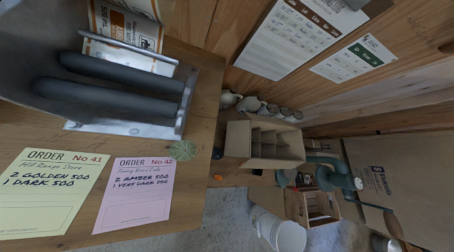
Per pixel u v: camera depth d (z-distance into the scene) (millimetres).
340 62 416
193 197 250
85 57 145
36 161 182
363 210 822
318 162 526
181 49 360
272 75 484
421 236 631
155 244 830
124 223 197
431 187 641
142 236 202
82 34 155
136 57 177
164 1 146
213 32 342
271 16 283
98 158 210
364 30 313
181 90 186
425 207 641
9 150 176
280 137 618
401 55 377
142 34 174
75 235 175
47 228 167
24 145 183
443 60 472
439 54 366
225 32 340
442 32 306
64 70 149
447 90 626
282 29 310
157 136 252
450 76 551
